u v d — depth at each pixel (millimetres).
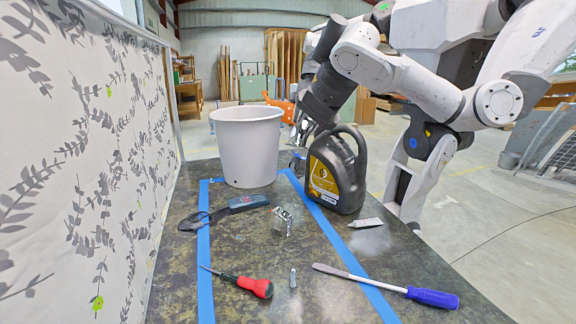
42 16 221
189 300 404
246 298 418
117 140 392
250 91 6434
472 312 350
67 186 235
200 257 514
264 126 725
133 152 471
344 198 641
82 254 239
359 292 426
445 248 1445
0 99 177
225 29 7685
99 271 268
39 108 206
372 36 349
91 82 304
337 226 627
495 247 1390
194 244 554
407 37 505
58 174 222
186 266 486
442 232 1610
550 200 1972
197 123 4946
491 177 2493
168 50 814
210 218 657
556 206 1873
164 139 804
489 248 1387
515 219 1680
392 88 351
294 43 7370
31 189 184
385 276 458
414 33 479
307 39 607
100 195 310
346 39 325
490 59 321
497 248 1379
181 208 699
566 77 5669
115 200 374
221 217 663
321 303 408
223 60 7313
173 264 487
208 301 406
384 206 711
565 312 1008
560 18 270
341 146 644
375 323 358
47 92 216
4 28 192
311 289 439
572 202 1948
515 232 1526
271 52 7389
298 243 567
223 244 560
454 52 419
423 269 463
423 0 426
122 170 402
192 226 593
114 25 352
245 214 679
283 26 8137
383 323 356
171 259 501
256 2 7550
